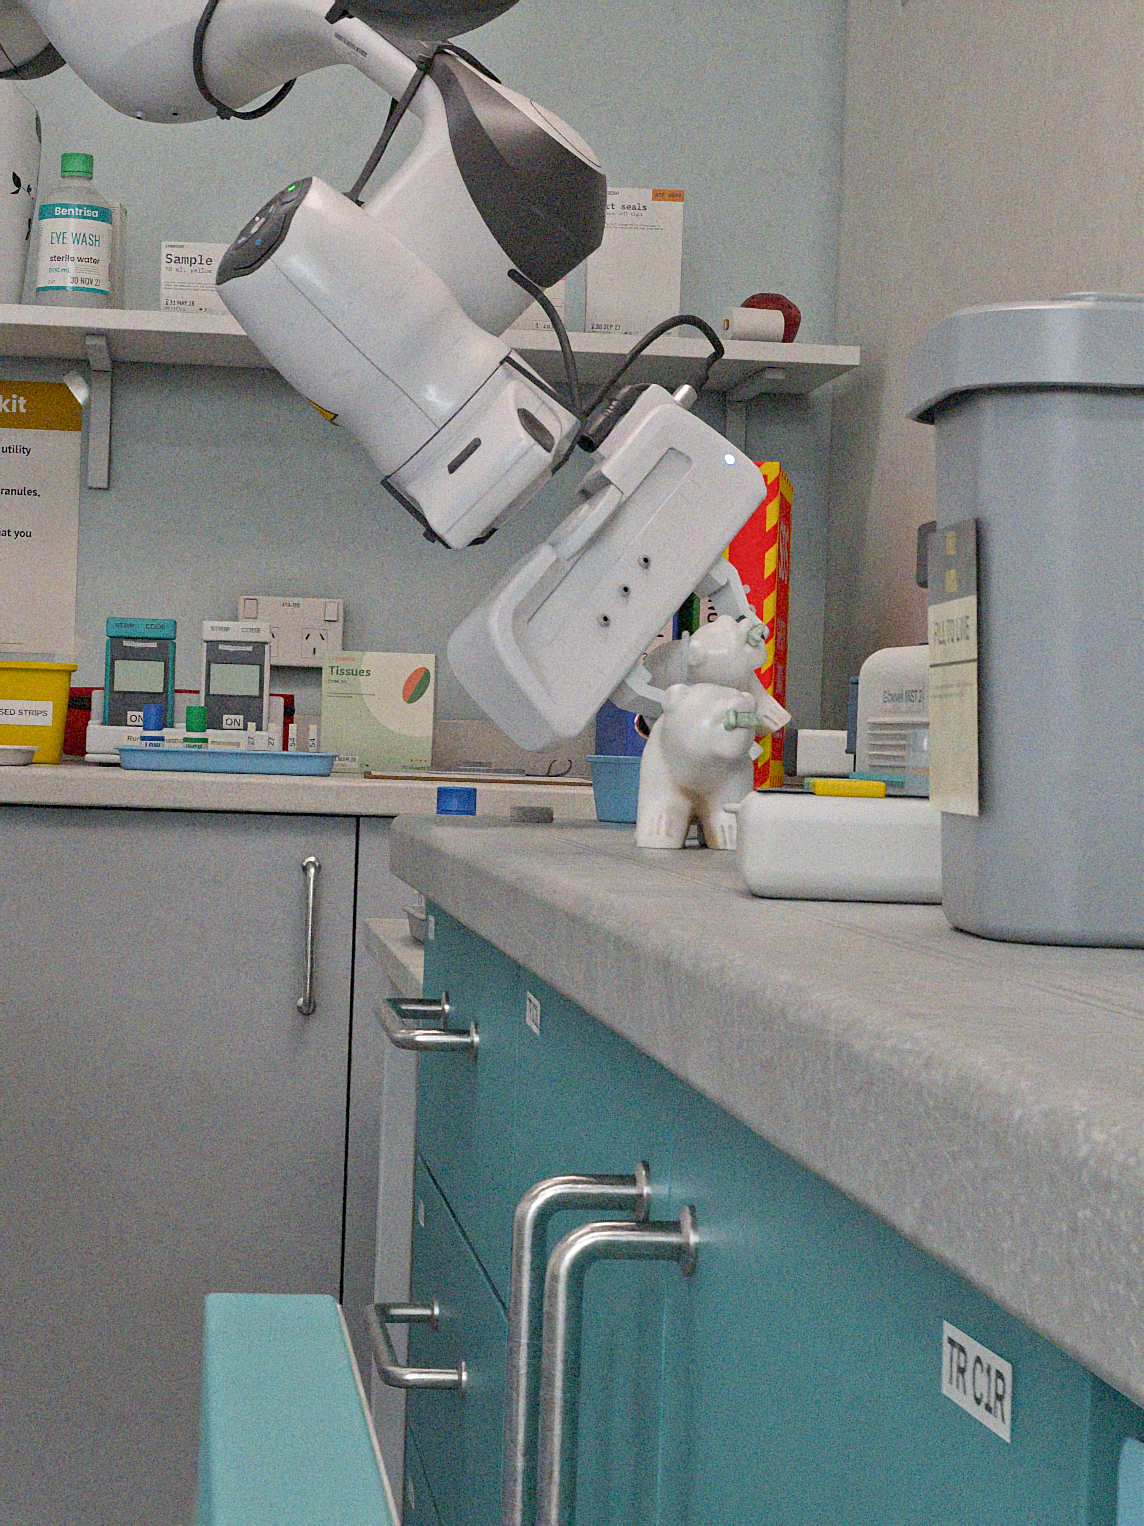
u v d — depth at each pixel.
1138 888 0.731
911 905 0.907
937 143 3.219
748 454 3.700
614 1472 0.950
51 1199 2.993
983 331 0.728
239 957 3.011
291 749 3.112
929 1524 0.560
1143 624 0.728
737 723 1.303
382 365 1.556
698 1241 0.814
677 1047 0.727
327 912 3.020
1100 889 0.731
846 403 3.625
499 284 1.634
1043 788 0.732
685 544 1.627
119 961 2.999
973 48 3.081
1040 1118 0.425
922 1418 0.568
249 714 3.242
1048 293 2.777
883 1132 0.514
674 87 3.686
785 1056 0.598
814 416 3.708
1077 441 0.726
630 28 3.680
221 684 3.240
